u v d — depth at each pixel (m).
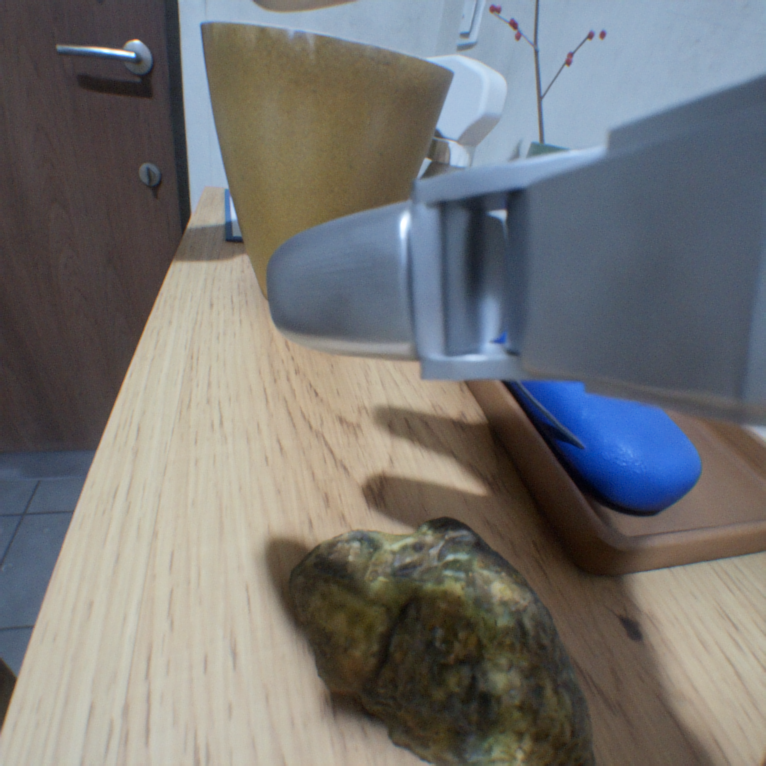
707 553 0.153
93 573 0.124
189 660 0.110
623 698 0.117
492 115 0.266
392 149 0.213
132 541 0.135
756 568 0.164
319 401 0.214
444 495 0.174
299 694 0.107
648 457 0.154
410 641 0.099
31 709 0.093
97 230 0.846
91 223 0.835
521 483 0.187
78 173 0.776
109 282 0.916
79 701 0.097
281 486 0.165
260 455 0.177
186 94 0.676
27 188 0.768
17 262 0.842
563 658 0.096
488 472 0.190
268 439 0.186
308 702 0.106
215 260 0.350
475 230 0.059
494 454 0.201
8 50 0.640
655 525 0.169
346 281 0.057
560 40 0.424
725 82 0.270
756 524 0.153
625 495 0.160
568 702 0.089
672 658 0.128
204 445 0.176
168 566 0.130
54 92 0.691
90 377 1.046
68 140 0.740
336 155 0.204
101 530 0.136
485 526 0.164
